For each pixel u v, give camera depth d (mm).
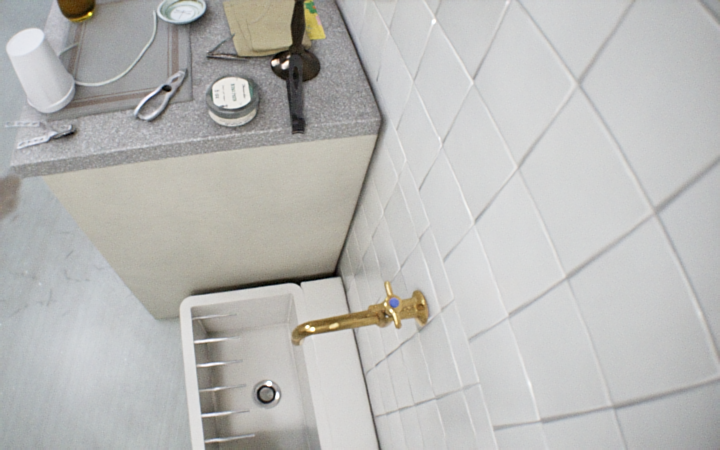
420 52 555
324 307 1166
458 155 498
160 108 722
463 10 432
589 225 299
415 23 554
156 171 753
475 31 418
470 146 468
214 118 708
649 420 237
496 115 408
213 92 699
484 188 450
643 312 248
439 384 617
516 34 354
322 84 767
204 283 1229
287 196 894
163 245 993
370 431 1002
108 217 854
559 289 340
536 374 378
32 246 1577
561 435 337
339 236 1099
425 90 560
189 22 834
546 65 323
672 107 211
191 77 769
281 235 1042
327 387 1058
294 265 1215
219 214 913
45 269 1532
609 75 258
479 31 411
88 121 718
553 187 338
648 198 241
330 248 1154
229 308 1219
